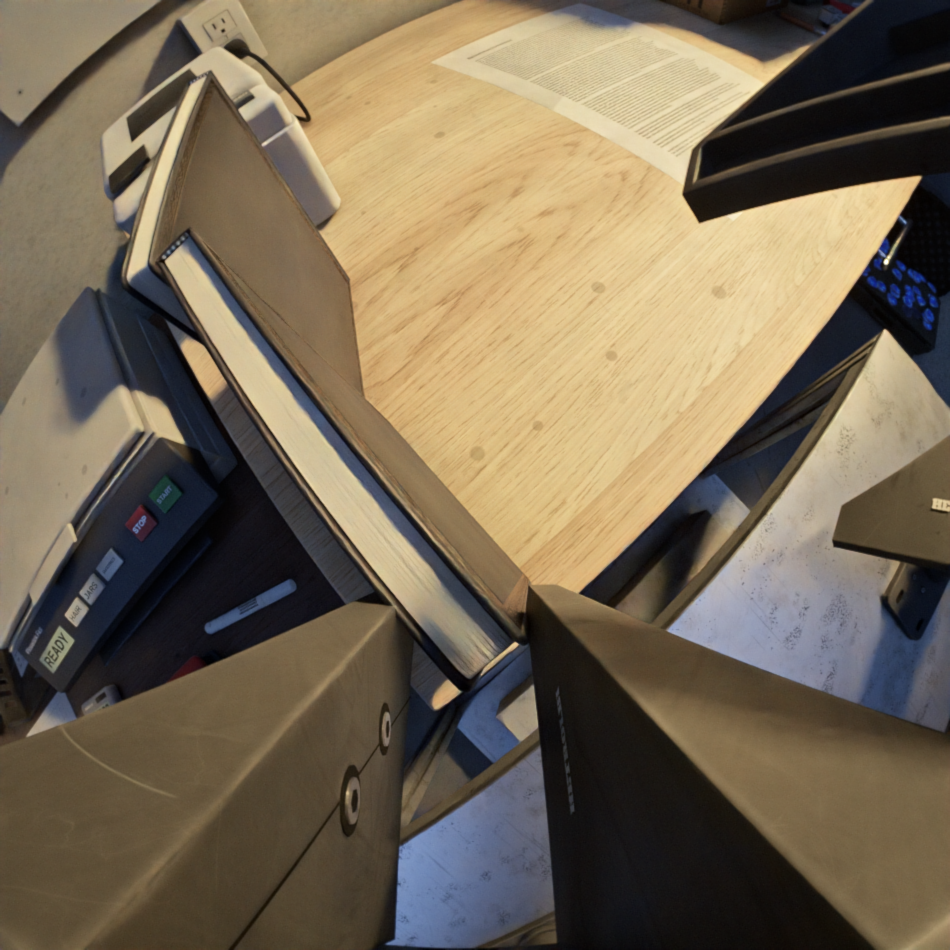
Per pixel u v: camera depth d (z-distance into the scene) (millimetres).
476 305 317
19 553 331
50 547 324
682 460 275
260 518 474
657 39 366
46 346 382
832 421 343
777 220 296
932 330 974
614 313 301
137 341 431
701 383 282
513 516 285
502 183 338
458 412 303
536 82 364
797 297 282
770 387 274
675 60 353
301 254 237
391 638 70
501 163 343
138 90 301
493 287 318
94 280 459
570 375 297
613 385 291
